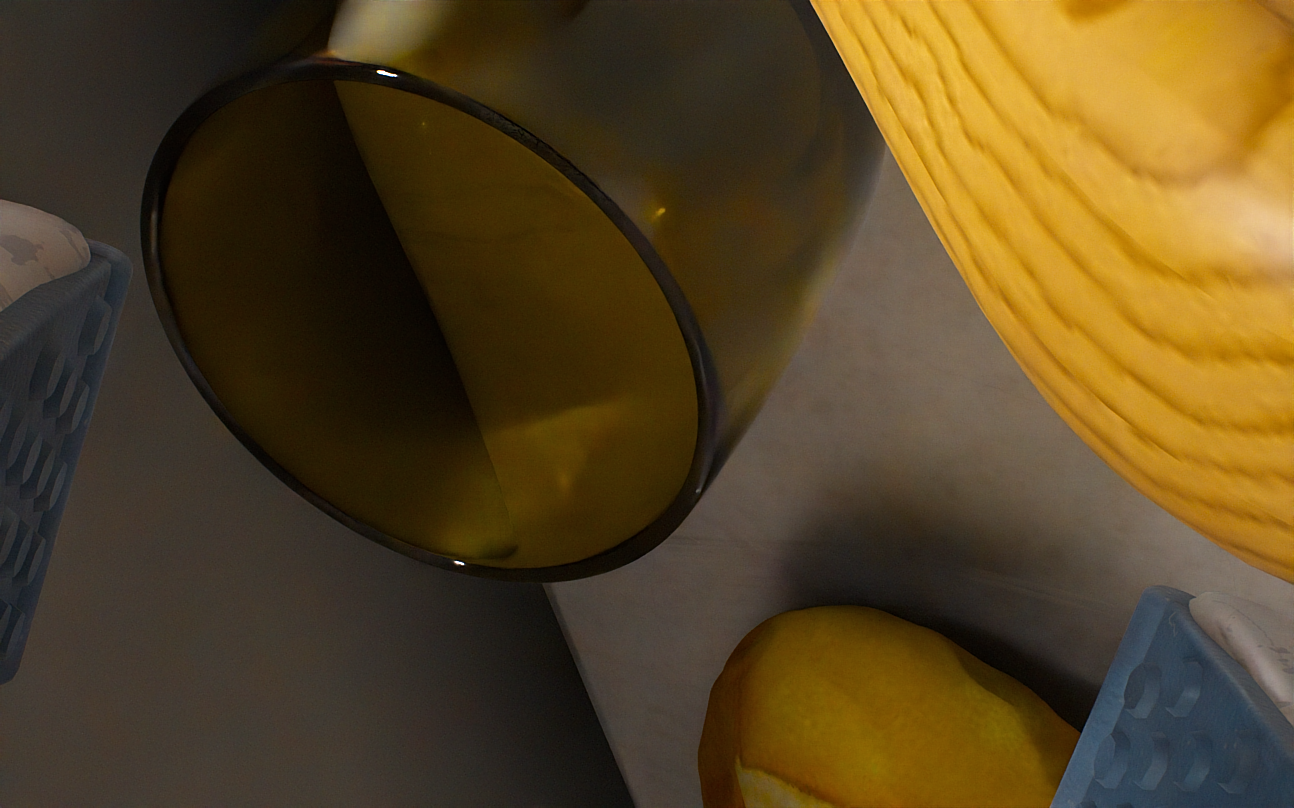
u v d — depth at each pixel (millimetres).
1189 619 108
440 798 424
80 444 106
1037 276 77
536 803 456
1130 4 73
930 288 323
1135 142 71
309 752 385
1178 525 334
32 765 324
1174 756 102
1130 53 72
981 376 330
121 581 341
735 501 369
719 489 369
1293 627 108
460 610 429
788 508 365
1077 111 73
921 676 340
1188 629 107
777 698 344
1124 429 75
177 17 352
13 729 321
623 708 419
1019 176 77
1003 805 332
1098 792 111
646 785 432
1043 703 351
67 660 330
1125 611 350
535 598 455
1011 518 347
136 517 344
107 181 337
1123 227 71
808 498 362
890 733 334
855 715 336
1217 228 68
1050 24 75
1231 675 101
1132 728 109
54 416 98
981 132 79
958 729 335
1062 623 357
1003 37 77
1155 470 75
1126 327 73
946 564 359
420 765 417
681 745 419
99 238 336
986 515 348
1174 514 76
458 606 429
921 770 332
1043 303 77
